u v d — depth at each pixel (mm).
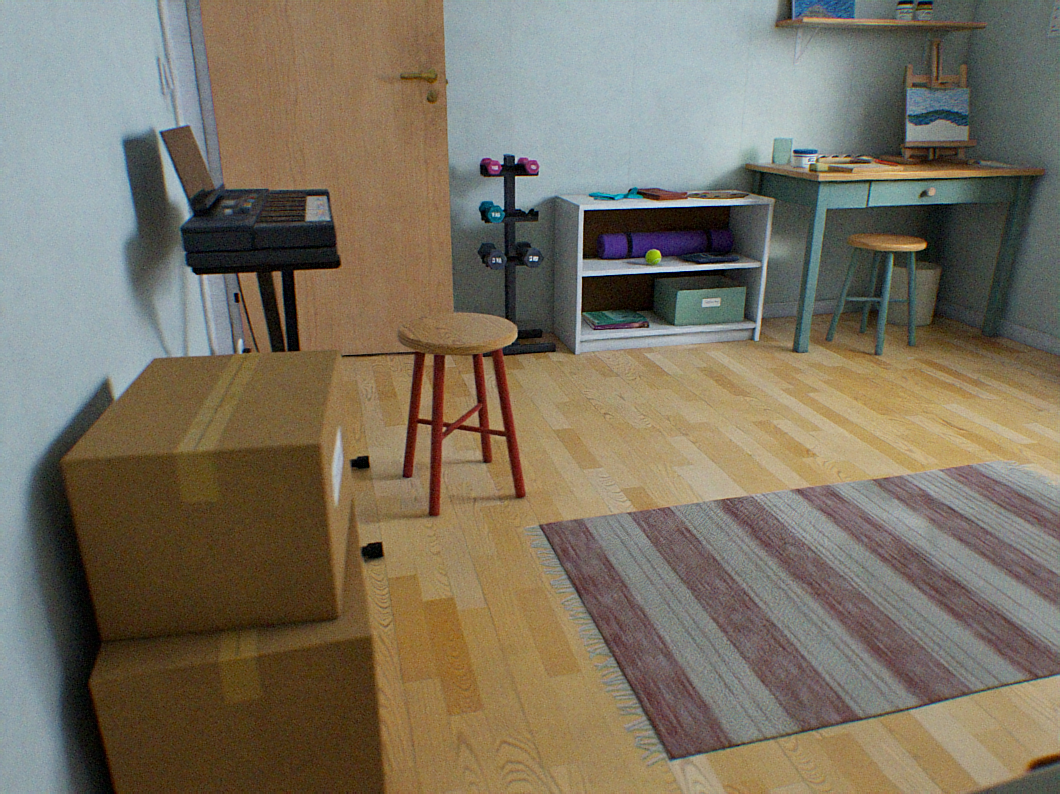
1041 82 3344
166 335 1754
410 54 2952
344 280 3202
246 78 2882
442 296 3298
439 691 1460
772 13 3420
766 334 3657
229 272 1599
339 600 1085
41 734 896
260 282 1637
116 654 1006
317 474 993
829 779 1275
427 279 3262
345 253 3165
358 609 1095
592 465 2355
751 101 3534
